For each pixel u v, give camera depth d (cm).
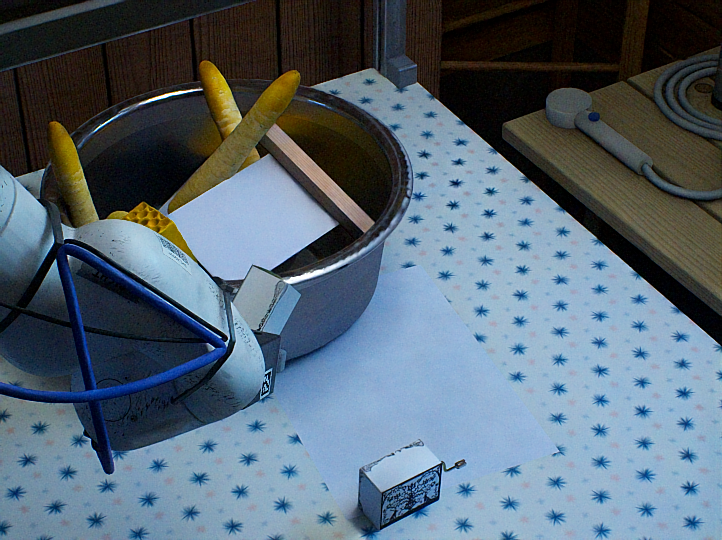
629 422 146.6
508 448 144.0
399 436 145.1
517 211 172.2
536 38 279.7
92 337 93.5
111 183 164.1
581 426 146.2
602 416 147.3
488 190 175.2
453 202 173.4
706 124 222.5
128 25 35.7
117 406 100.2
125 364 100.3
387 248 167.0
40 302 91.8
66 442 144.6
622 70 250.9
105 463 93.9
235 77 217.9
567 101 224.1
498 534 135.9
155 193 169.2
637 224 206.3
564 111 222.2
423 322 157.7
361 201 164.8
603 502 138.8
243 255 149.5
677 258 200.7
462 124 185.5
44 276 90.7
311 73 221.1
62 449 143.9
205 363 95.0
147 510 138.1
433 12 220.8
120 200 165.9
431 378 151.3
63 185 148.9
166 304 93.0
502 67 251.6
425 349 154.5
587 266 164.7
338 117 163.3
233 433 145.5
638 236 205.1
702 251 201.8
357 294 151.7
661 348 154.7
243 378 100.3
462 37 269.9
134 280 92.6
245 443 144.5
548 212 172.0
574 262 165.2
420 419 146.9
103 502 138.8
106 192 163.7
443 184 176.1
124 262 92.5
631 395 149.5
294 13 214.4
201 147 169.1
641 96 230.3
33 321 92.3
